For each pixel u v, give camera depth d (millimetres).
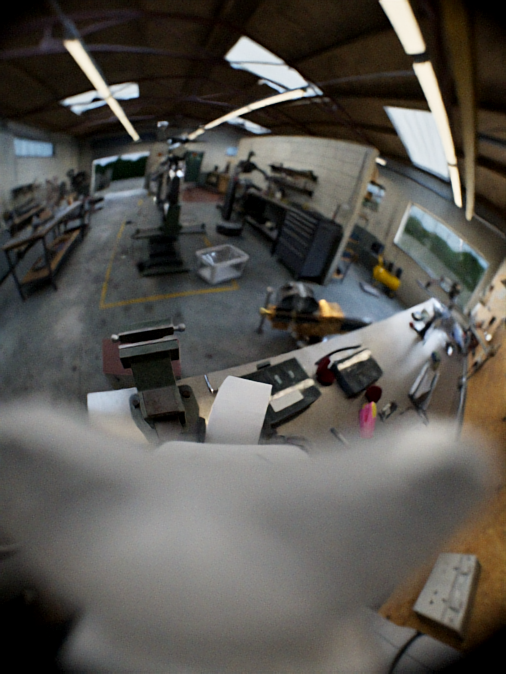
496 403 261
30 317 1220
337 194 2276
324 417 500
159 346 367
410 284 3488
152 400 332
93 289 1845
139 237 1665
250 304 2262
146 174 6351
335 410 522
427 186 2153
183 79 1659
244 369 568
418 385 646
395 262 3753
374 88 812
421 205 2555
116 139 3975
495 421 211
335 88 1237
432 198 2203
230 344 1804
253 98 2389
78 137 2620
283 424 468
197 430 154
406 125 1188
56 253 1755
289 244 2779
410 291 3522
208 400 475
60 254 1788
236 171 2642
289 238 2751
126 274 2169
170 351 373
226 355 1709
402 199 2963
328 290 2960
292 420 481
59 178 2893
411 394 591
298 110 2640
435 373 742
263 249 3457
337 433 452
